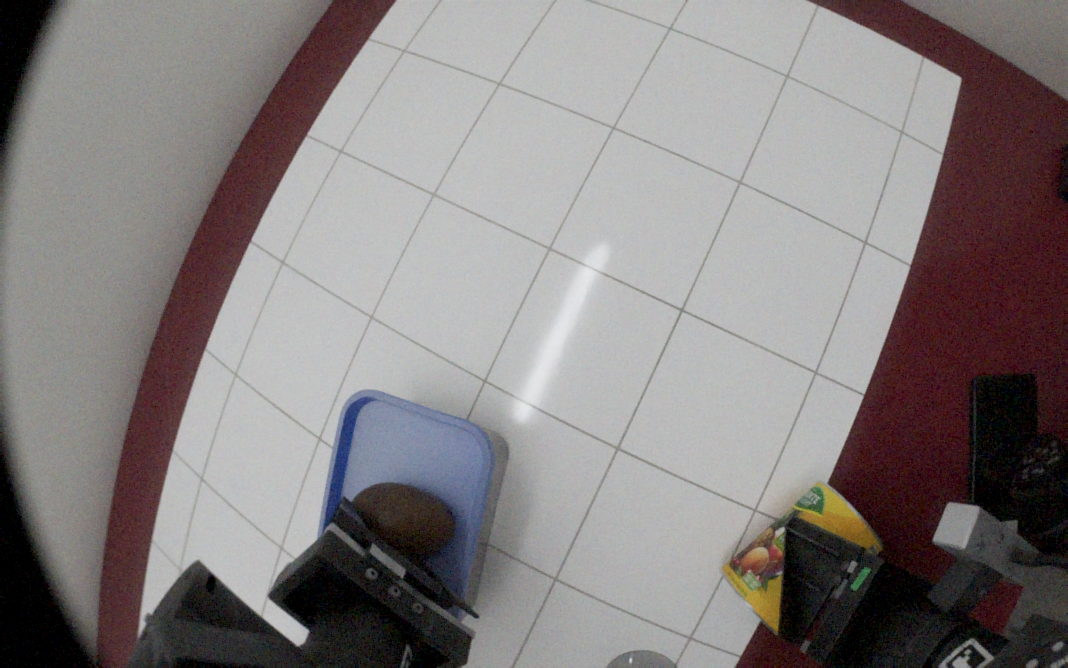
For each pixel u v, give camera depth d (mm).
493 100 539
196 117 453
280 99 547
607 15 557
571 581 458
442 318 499
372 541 272
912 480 475
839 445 480
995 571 286
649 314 500
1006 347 497
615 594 456
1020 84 552
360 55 552
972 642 248
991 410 476
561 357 493
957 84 547
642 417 484
